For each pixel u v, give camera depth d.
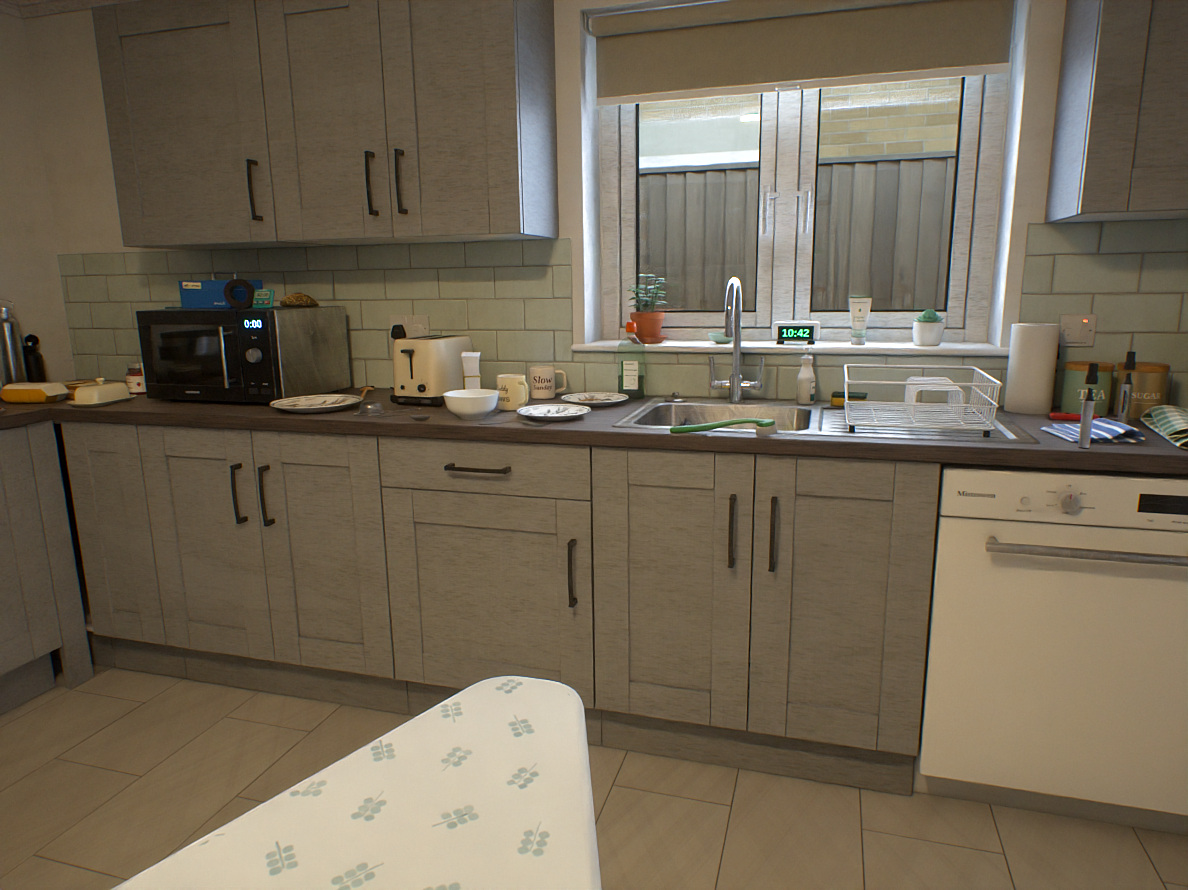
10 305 2.879
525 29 2.119
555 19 2.324
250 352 2.298
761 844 1.786
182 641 2.463
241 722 2.318
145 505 2.394
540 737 0.639
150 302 2.958
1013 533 1.686
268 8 2.239
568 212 2.430
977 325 2.333
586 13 2.330
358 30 2.174
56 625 2.468
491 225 2.176
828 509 1.805
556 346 2.522
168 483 2.350
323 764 2.109
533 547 2.047
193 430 2.282
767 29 2.230
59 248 3.039
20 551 2.346
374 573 2.198
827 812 1.890
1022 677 1.741
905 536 1.757
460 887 0.481
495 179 2.146
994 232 2.269
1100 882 1.659
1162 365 1.924
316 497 2.216
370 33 2.166
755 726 1.956
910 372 2.230
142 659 2.617
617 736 2.148
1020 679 1.743
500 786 0.577
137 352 3.021
